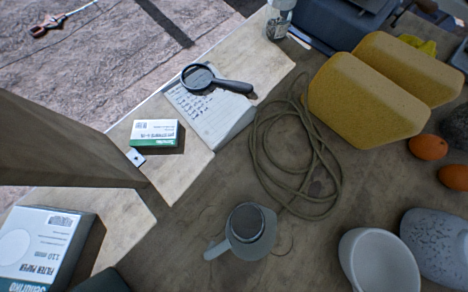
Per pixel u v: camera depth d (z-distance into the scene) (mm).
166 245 291
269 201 324
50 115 232
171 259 284
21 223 262
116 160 279
